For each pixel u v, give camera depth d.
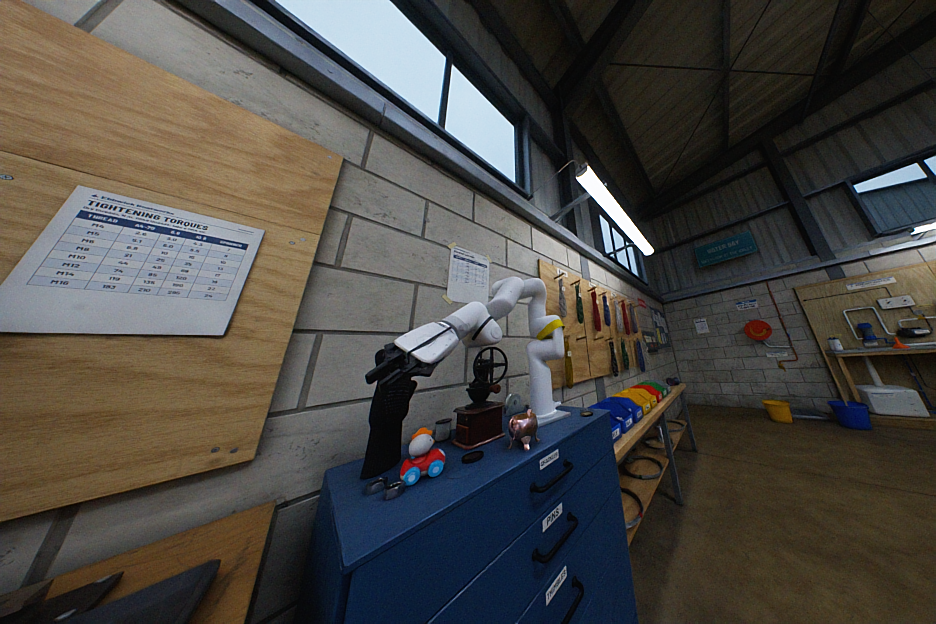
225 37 0.597
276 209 0.580
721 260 4.117
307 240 0.612
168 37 0.523
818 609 0.862
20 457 0.319
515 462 0.480
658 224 5.258
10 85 0.372
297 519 0.500
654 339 3.410
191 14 0.560
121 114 0.444
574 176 2.444
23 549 0.315
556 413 0.820
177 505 0.403
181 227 0.464
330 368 0.599
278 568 0.467
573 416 0.807
